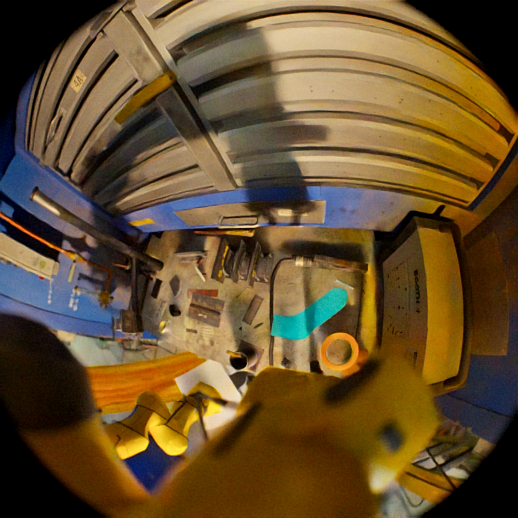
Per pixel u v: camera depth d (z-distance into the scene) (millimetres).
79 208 409
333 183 284
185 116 176
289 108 193
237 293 578
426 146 135
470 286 131
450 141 101
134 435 199
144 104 112
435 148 127
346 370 383
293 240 588
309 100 149
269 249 601
